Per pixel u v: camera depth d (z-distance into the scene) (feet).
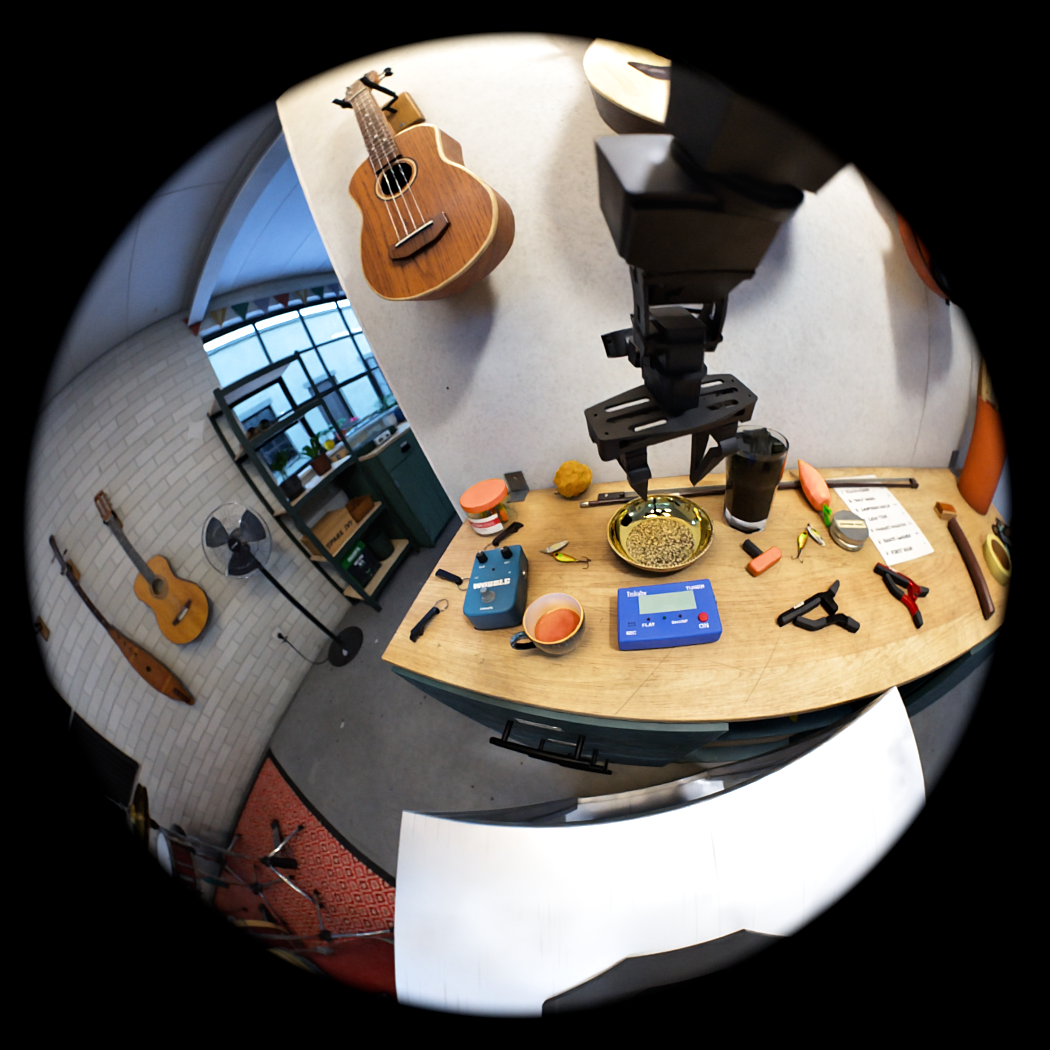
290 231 2.385
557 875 0.332
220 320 2.814
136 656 1.412
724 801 0.347
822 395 0.863
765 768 0.778
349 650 5.033
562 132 0.426
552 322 1.203
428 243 0.705
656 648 0.868
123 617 1.428
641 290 0.381
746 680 0.640
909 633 0.312
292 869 1.226
